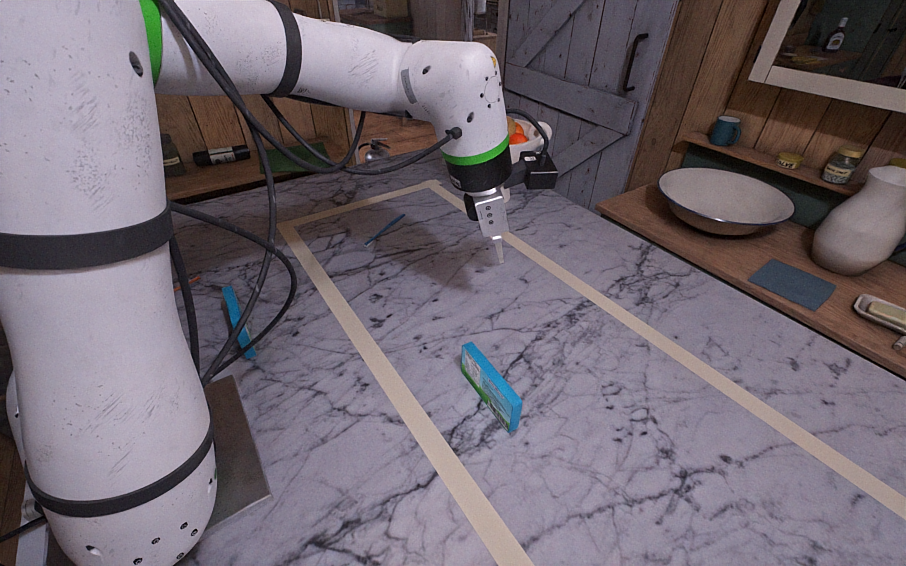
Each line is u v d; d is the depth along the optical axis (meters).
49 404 0.277
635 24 1.456
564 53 1.761
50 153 0.212
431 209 1.262
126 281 0.266
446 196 1.328
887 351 0.936
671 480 0.624
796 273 1.151
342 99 0.548
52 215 0.224
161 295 0.297
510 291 0.964
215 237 1.133
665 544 0.556
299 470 0.631
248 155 1.585
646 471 0.634
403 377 0.769
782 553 0.549
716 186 1.438
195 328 0.391
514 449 0.660
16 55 0.190
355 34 0.522
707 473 0.632
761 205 1.340
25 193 0.215
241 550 0.547
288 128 0.539
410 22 4.569
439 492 0.607
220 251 1.081
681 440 0.674
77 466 0.295
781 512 0.589
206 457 0.381
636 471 0.634
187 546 0.388
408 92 0.559
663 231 1.327
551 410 0.716
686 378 0.772
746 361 0.805
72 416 0.282
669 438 0.677
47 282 0.240
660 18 1.377
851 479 0.626
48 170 0.214
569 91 1.777
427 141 4.119
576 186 1.947
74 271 0.243
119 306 0.269
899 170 1.078
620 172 1.709
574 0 1.615
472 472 0.631
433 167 1.503
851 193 1.173
